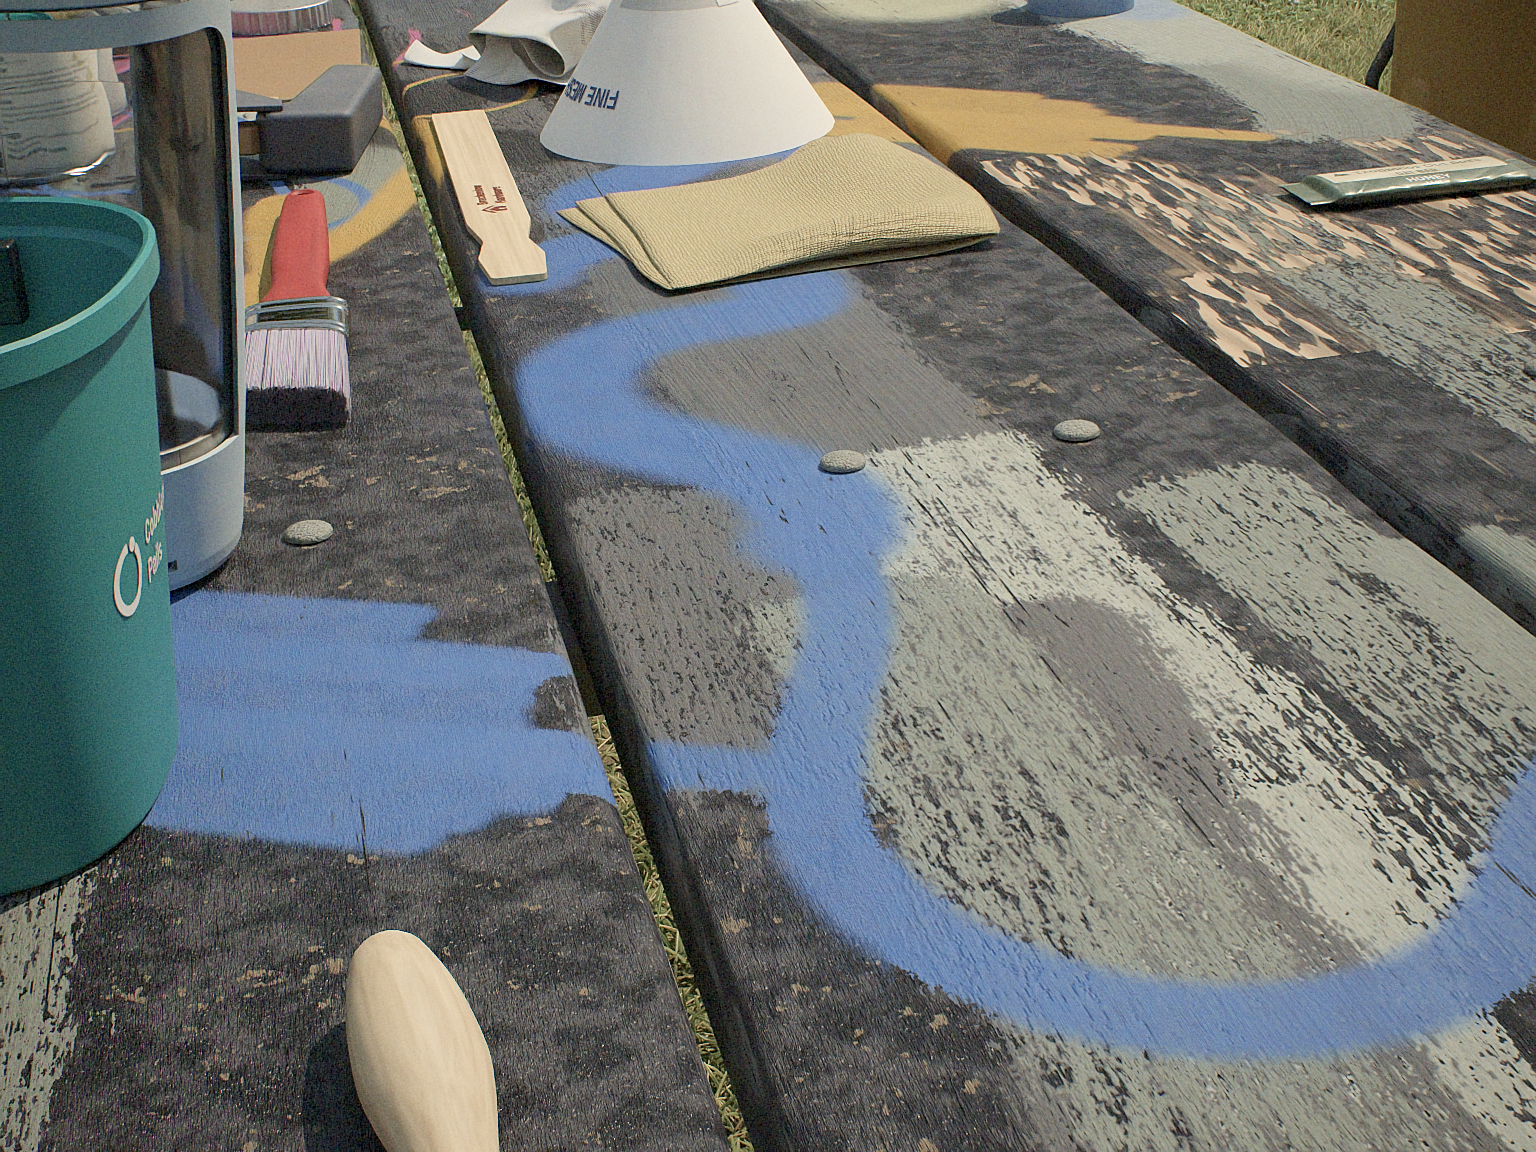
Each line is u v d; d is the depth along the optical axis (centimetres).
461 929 46.8
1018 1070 41.6
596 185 102.0
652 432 72.9
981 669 56.4
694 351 80.1
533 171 105.0
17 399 44.0
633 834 191.5
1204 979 43.9
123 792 50.1
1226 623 58.1
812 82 119.5
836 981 44.5
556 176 103.9
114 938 47.2
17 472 44.6
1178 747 52.3
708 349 80.2
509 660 58.2
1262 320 80.0
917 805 50.5
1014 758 52.2
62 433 45.3
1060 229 92.4
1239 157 100.9
